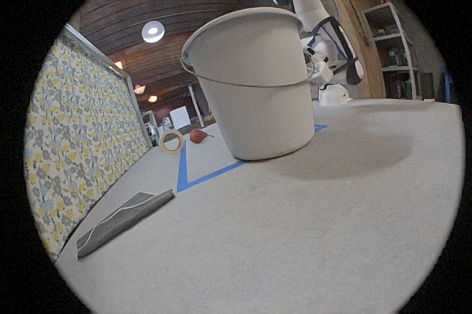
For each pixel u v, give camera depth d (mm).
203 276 108
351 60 383
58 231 157
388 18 811
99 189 413
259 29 204
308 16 367
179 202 247
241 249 131
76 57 327
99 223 225
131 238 173
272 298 78
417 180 109
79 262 114
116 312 59
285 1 394
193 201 240
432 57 820
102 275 101
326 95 695
